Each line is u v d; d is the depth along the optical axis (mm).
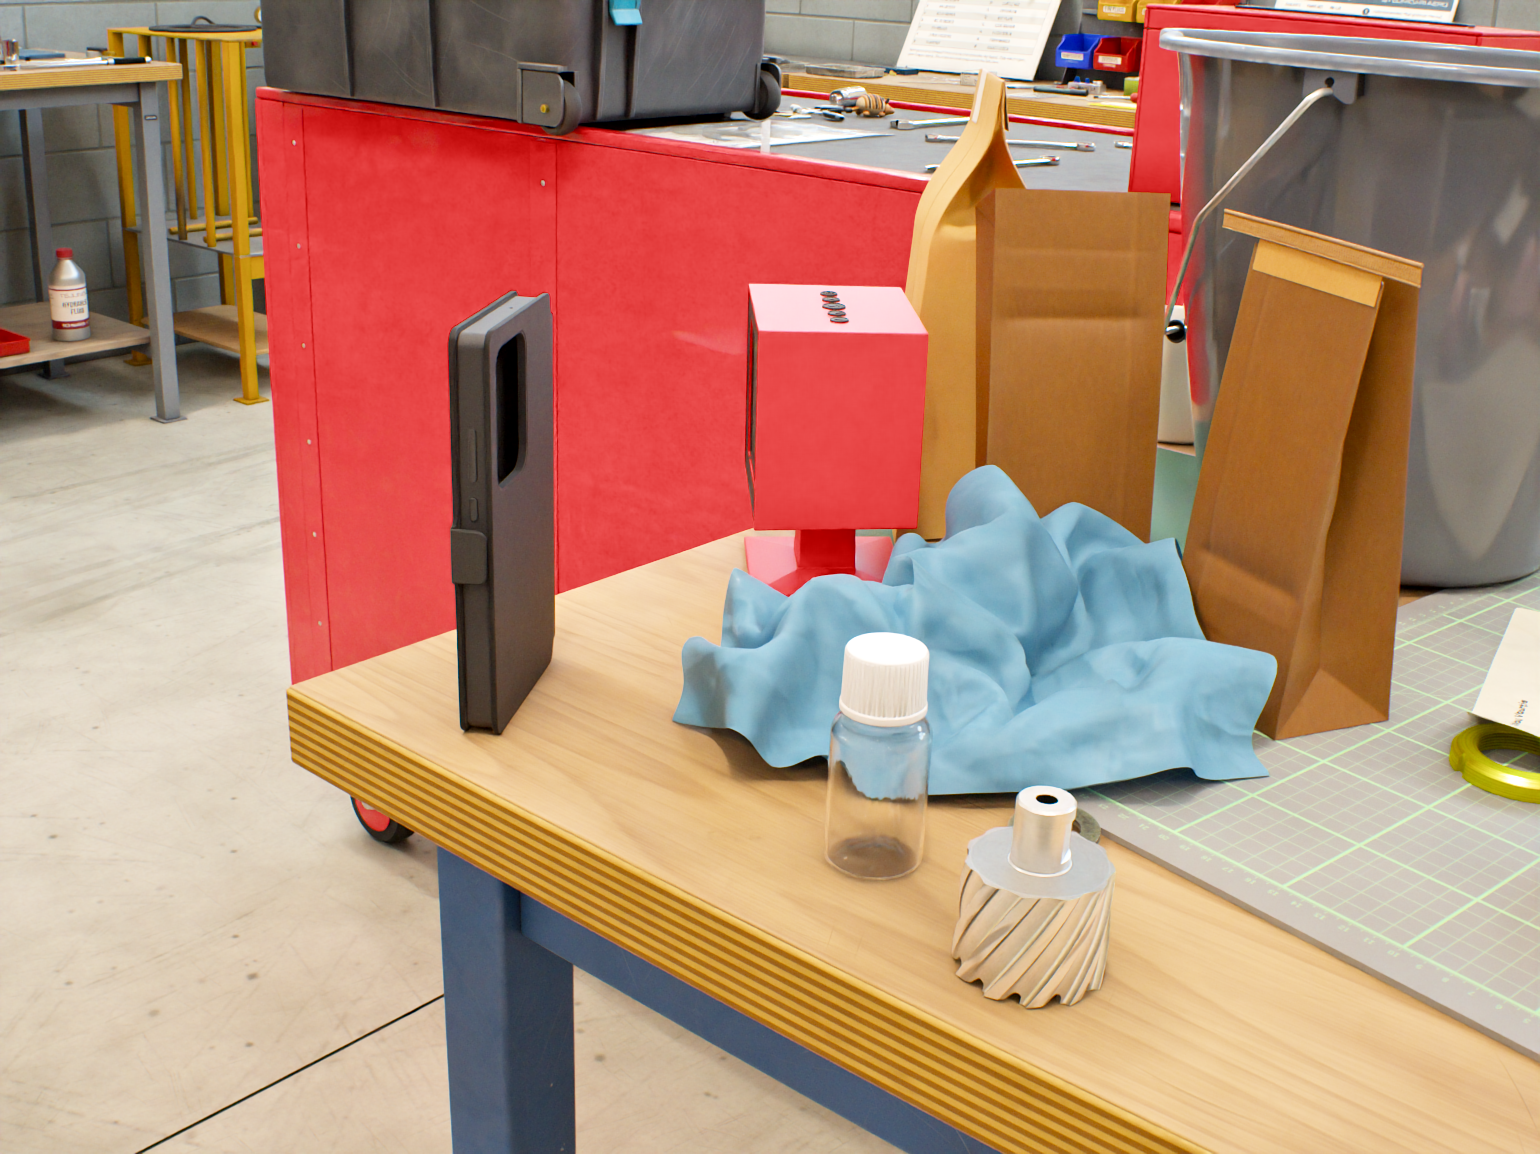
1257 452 716
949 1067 523
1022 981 527
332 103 1929
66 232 4705
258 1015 1966
